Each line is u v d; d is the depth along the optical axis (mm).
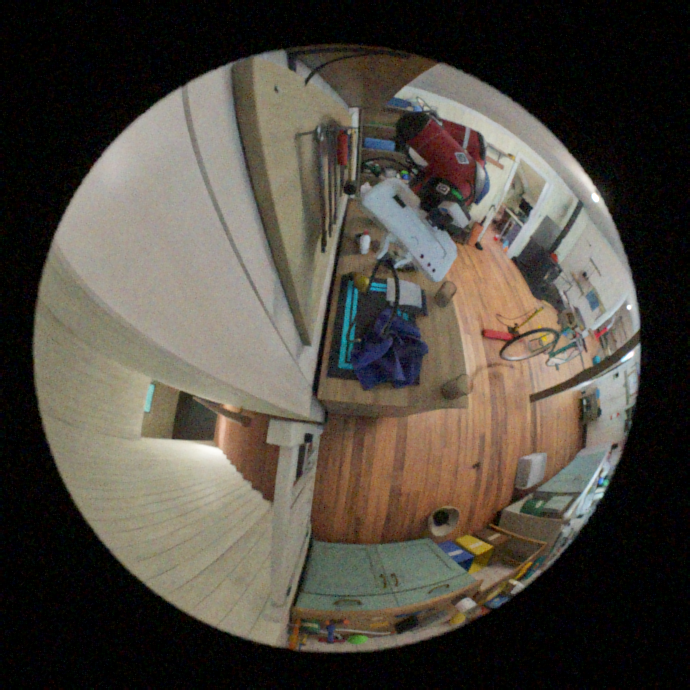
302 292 269
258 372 192
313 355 548
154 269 53
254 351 178
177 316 76
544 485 729
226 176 75
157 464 1056
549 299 1989
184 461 1518
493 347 1561
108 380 931
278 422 393
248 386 170
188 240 70
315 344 561
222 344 123
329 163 188
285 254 180
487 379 1426
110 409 905
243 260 131
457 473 1110
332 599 282
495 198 1474
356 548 800
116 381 1056
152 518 357
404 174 1542
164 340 68
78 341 486
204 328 101
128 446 953
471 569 409
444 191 193
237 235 114
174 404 3444
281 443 374
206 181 62
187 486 1003
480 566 389
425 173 232
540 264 1723
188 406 3551
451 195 193
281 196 131
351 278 736
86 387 580
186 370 108
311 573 493
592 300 831
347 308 676
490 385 1401
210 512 794
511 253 2202
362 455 1221
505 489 952
